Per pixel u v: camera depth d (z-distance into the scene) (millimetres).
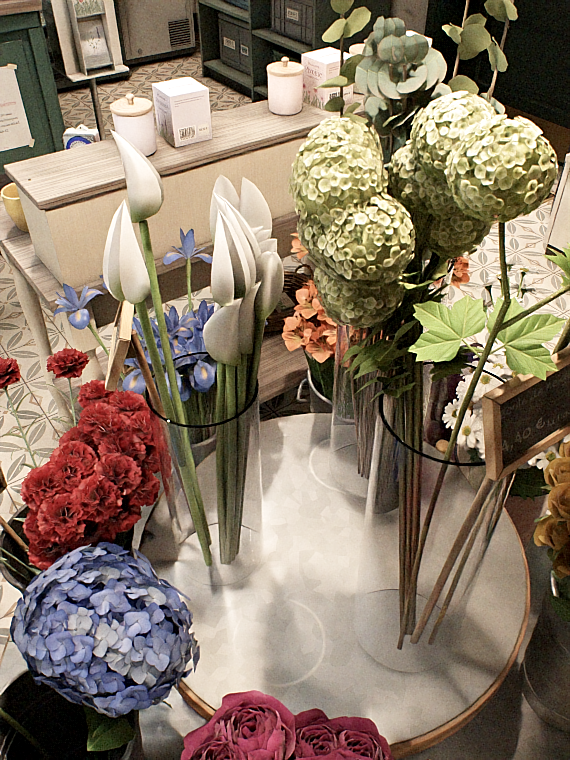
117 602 747
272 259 627
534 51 3377
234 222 612
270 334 2096
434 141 494
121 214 553
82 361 1105
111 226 550
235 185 1385
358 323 558
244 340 680
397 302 557
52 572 806
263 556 1010
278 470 1136
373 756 725
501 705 1180
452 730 848
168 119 1299
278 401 2190
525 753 1122
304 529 1047
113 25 2850
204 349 1083
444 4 3454
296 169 520
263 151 1379
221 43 4366
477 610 945
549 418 565
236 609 946
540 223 3069
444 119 490
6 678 1214
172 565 999
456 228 544
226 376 715
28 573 1202
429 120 498
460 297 2630
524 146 382
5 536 1122
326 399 1309
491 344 489
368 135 540
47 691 958
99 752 945
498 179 383
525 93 3516
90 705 781
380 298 548
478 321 509
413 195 541
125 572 807
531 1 3279
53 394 1980
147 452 1016
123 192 1244
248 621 932
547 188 393
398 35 644
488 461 541
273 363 1992
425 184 527
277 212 1493
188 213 1355
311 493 1099
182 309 2568
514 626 927
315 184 484
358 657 894
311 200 500
